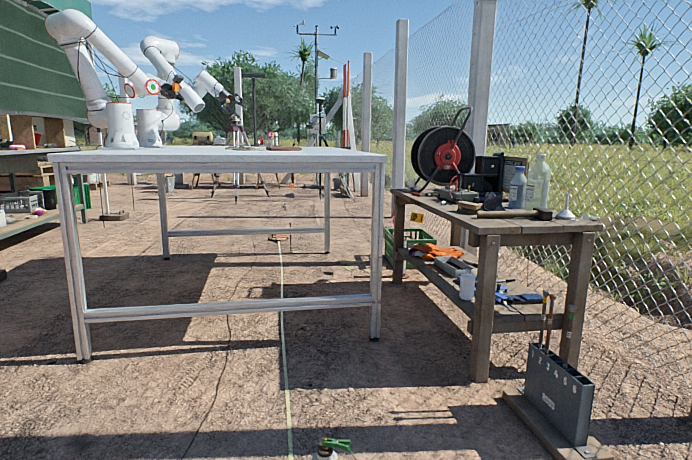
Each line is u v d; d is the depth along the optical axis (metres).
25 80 3.334
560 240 1.641
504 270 2.854
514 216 1.682
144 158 1.646
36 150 3.595
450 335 2.067
